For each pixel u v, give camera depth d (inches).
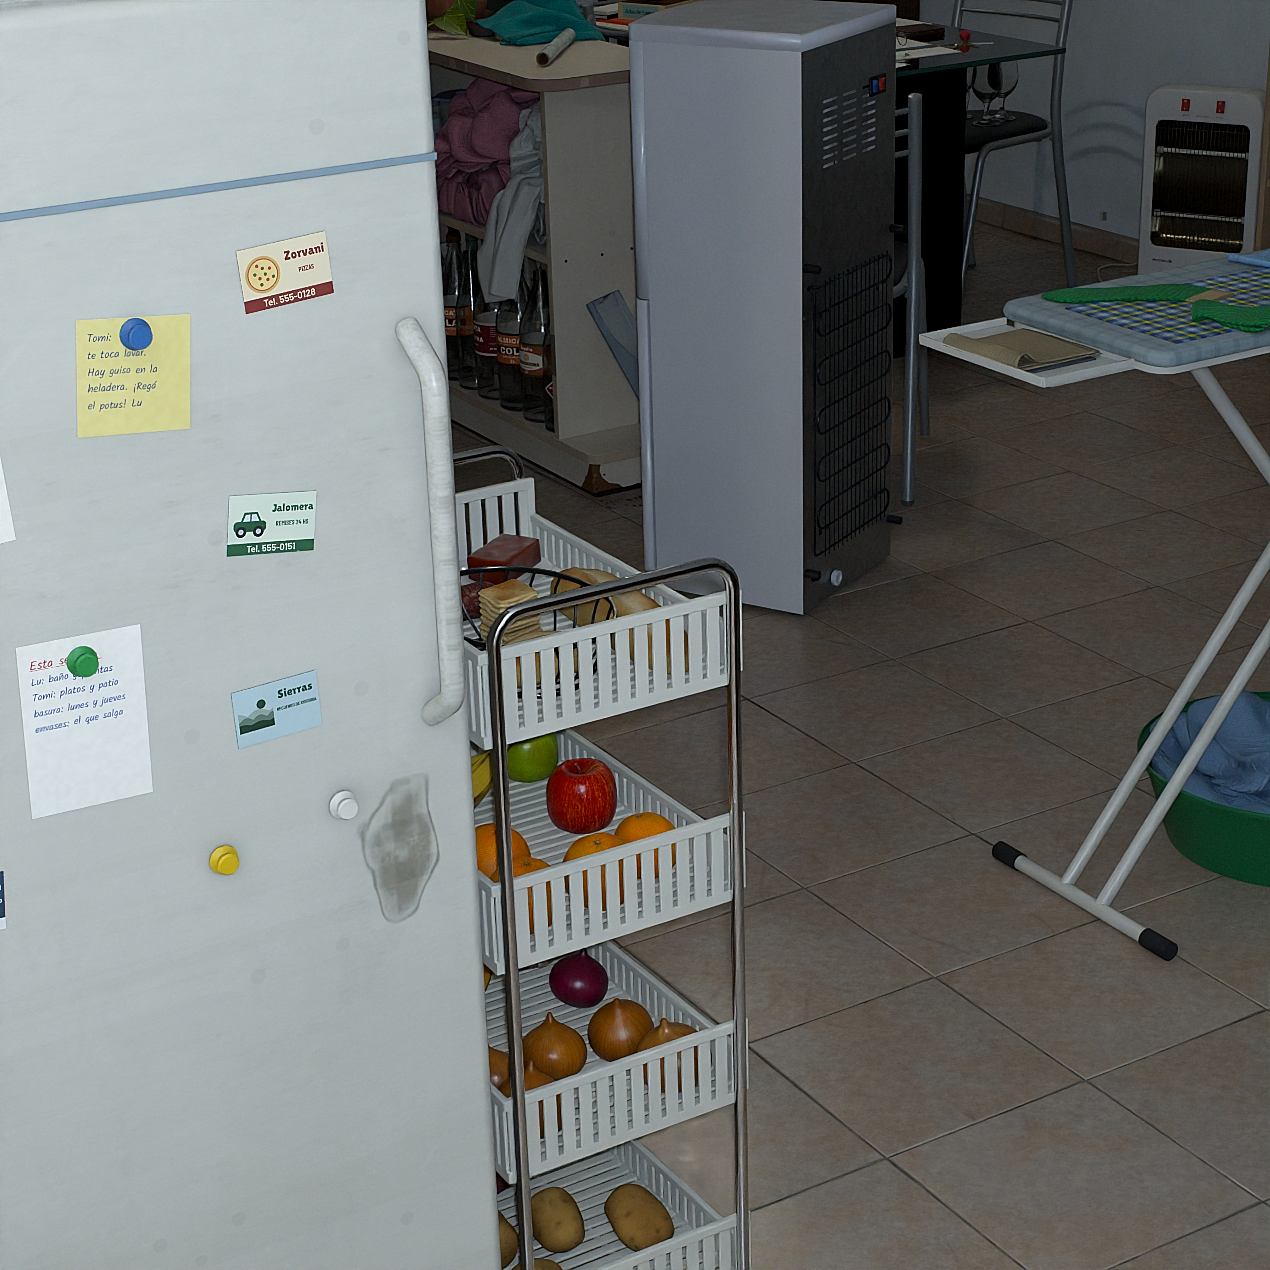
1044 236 287.30
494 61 201.94
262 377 76.91
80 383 73.88
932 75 235.79
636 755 160.78
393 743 83.60
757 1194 115.79
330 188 76.11
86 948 79.98
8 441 73.32
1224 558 190.64
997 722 163.92
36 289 72.33
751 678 171.85
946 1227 113.05
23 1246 82.27
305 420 78.13
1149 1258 110.53
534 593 94.98
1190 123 248.74
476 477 214.04
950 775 156.67
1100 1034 127.84
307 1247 88.38
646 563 187.19
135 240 73.41
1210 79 259.35
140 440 75.47
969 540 195.99
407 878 85.58
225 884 81.92
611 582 89.85
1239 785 143.13
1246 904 140.12
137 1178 83.75
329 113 75.33
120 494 75.68
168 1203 84.71
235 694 79.85
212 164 73.91
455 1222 91.56
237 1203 86.20
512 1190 111.58
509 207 209.72
